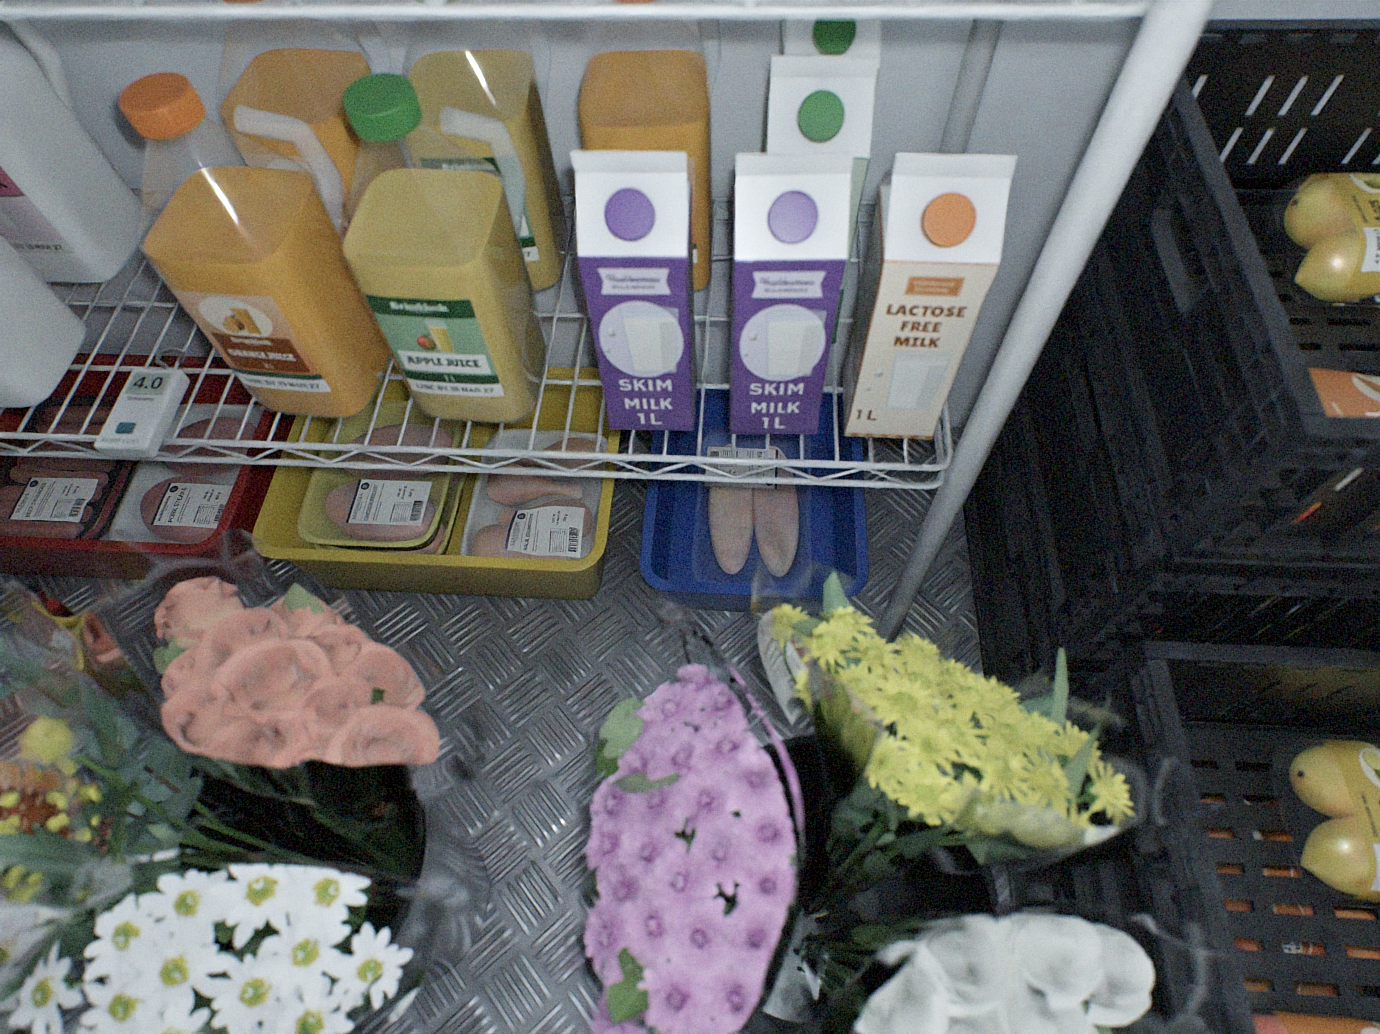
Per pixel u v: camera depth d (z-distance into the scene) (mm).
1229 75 636
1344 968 613
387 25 705
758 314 556
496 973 821
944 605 1002
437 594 1035
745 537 1004
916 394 618
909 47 691
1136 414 610
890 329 561
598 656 986
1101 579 678
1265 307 469
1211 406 530
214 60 743
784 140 561
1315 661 571
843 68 542
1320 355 649
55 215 723
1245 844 658
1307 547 529
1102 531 677
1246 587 587
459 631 1008
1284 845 657
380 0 687
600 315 567
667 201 510
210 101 779
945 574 1023
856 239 869
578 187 511
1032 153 768
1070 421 728
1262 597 611
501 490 1055
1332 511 503
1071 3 349
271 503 957
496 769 923
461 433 1099
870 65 539
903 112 742
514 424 1126
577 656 986
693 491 1095
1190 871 519
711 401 1071
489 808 902
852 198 589
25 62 678
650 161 499
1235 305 507
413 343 605
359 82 495
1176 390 571
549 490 1072
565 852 876
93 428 1088
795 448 1078
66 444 712
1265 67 629
